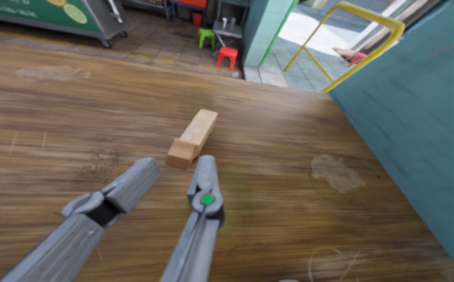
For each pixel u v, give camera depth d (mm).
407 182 254
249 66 1847
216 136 232
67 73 258
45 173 155
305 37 3439
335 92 429
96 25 1347
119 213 77
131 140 199
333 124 314
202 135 150
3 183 143
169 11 2777
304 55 2565
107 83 261
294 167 222
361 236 176
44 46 1447
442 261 175
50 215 135
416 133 252
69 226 53
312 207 187
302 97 363
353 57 2902
